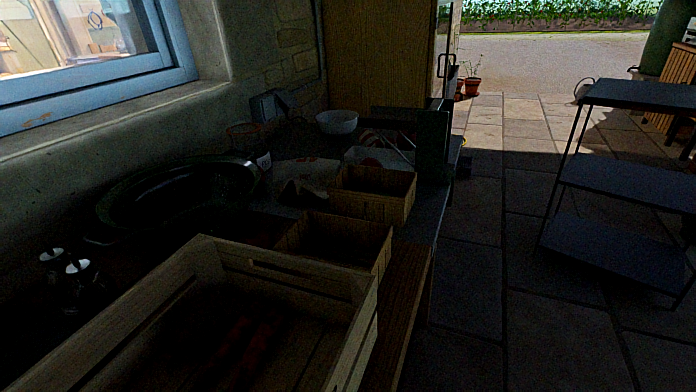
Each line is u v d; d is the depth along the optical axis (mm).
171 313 462
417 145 793
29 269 579
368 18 1338
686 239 1896
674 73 2995
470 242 1979
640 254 1683
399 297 525
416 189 810
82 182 637
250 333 456
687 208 1333
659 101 1263
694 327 1429
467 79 4725
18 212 553
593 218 2124
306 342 453
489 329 1465
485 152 3062
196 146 881
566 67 6076
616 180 1548
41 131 629
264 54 1089
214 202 757
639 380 1250
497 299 1604
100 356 376
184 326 419
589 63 6276
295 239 598
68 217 624
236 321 459
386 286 546
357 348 368
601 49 7543
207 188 764
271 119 1099
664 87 1424
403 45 1342
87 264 468
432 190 802
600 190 1480
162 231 540
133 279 589
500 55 7503
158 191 721
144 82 839
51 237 610
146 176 703
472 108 4226
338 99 1564
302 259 433
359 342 372
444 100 822
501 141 3266
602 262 1647
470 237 2017
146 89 847
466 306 1577
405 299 521
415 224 687
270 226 707
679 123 2874
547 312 1528
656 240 1916
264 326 446
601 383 1246
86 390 367
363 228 595
